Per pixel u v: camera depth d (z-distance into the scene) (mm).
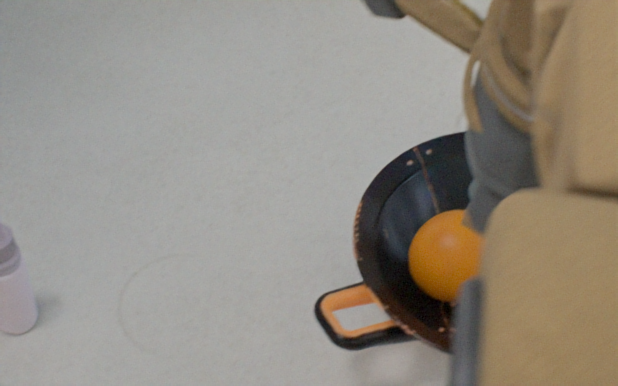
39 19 944
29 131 876
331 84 903
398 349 769
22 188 845
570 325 173
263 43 929
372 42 929
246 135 874
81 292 794
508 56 450
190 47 926
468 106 492
